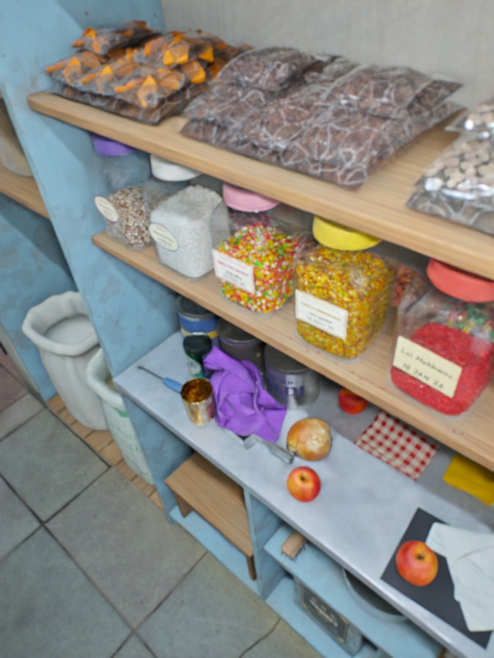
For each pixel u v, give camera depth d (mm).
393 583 871
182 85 695
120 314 1197
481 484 979
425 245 464
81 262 1048
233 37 873
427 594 855
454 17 628
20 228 1807
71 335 1985
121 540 1831
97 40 781
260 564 1362
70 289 2088
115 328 1204
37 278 1947
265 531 1275
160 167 784
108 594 1696
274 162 573
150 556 1781
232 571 1629
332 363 740
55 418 2265
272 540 1326
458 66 657
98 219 1034
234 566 1640
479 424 646
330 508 983
